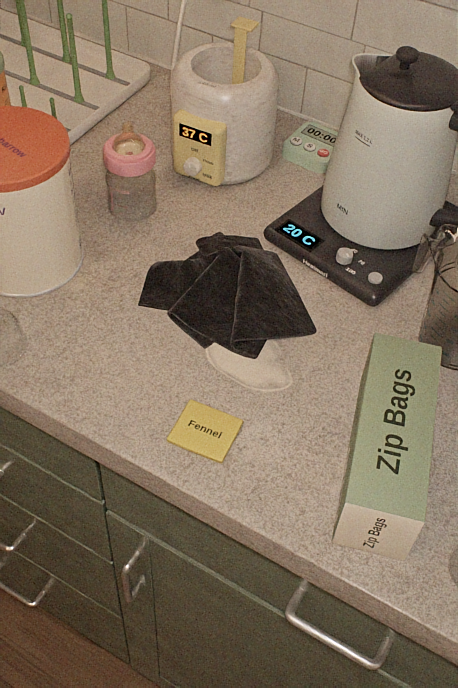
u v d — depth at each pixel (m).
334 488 0.708
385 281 0.855
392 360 0.712
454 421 0.762
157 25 1.116
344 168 0.844
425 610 0.638
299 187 0.988
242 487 0.704
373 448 0.649
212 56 0.952
